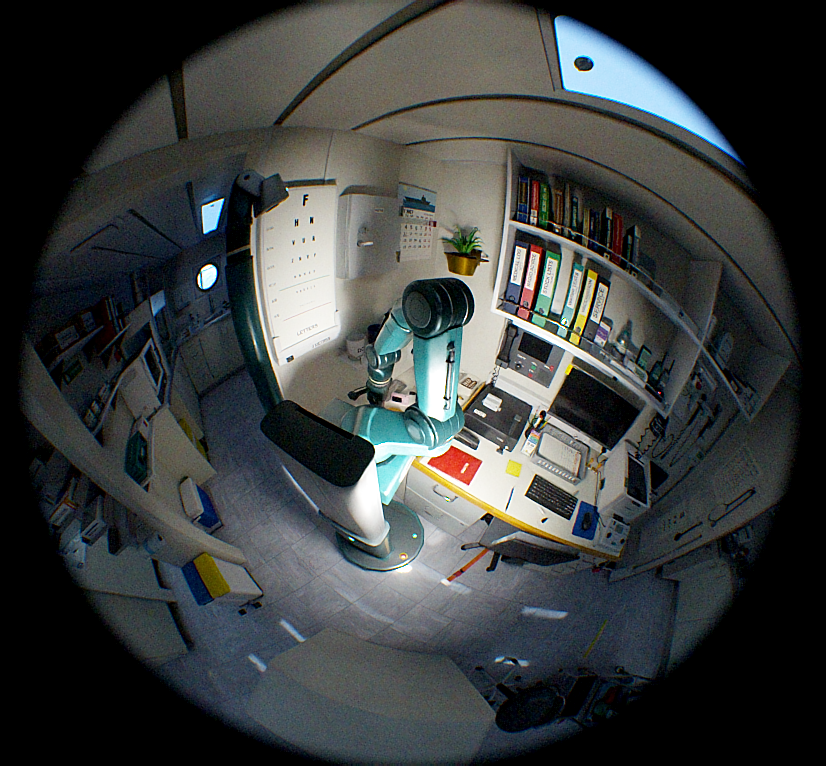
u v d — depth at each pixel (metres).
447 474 0.892
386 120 0.254
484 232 0.898
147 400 0.534
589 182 0.286
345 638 0.405
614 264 0.386
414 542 1.025
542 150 0.253
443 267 1.162
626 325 0.602
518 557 0.635
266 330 0.604
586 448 0.916
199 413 1.601
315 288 0.630
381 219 0.655
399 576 0.978
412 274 1.078
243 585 0.445
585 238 0.434
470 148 0.453
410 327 0.352
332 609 0.656
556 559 0.473
